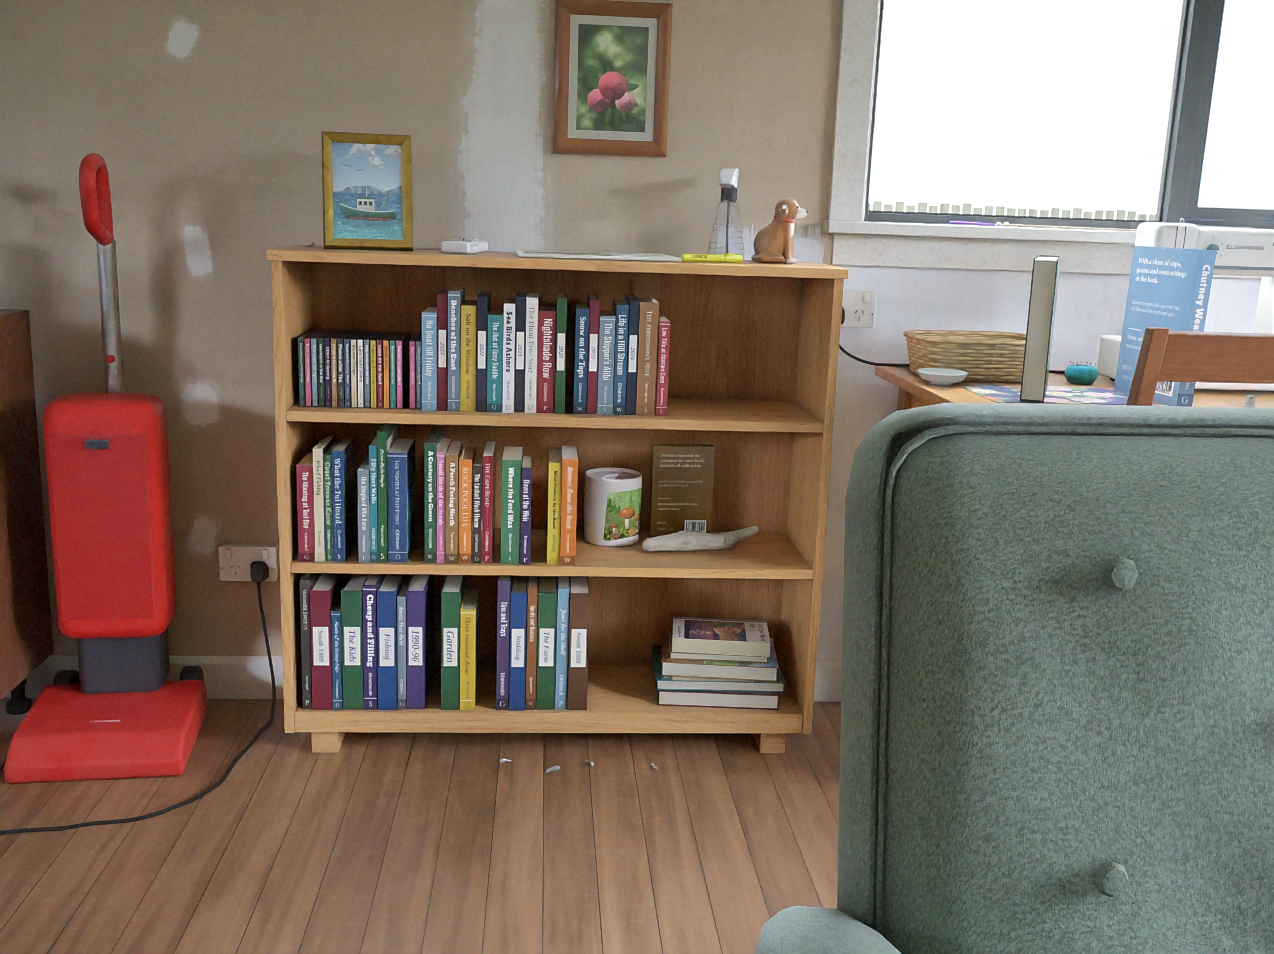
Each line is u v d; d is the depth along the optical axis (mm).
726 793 2153
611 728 2266
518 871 1876
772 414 2243
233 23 2212
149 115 2236
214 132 2251
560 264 2063
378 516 2157
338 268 2303
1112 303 2445
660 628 2508
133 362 2332
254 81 2237
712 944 1707
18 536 2256
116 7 2192
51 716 2189
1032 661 767
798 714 2287
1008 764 769
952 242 2382
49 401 2336
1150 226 2155
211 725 2352
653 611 2499
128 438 2145
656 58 2268
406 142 2176
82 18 2192
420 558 2210
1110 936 778
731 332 2384
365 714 2225
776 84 2305
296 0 2211
